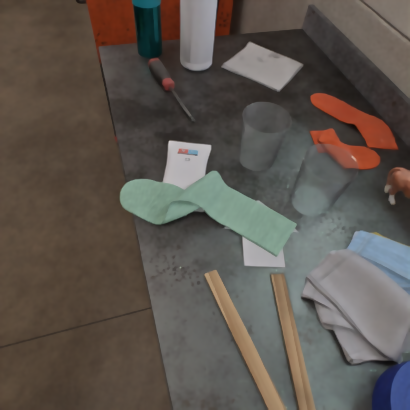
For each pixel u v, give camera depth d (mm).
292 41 981
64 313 1350
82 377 1219
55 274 1445
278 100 808
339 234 589
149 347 1295
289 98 815
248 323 487
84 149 1893
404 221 615
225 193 622
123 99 772
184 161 647
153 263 533
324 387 443
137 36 844
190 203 581
